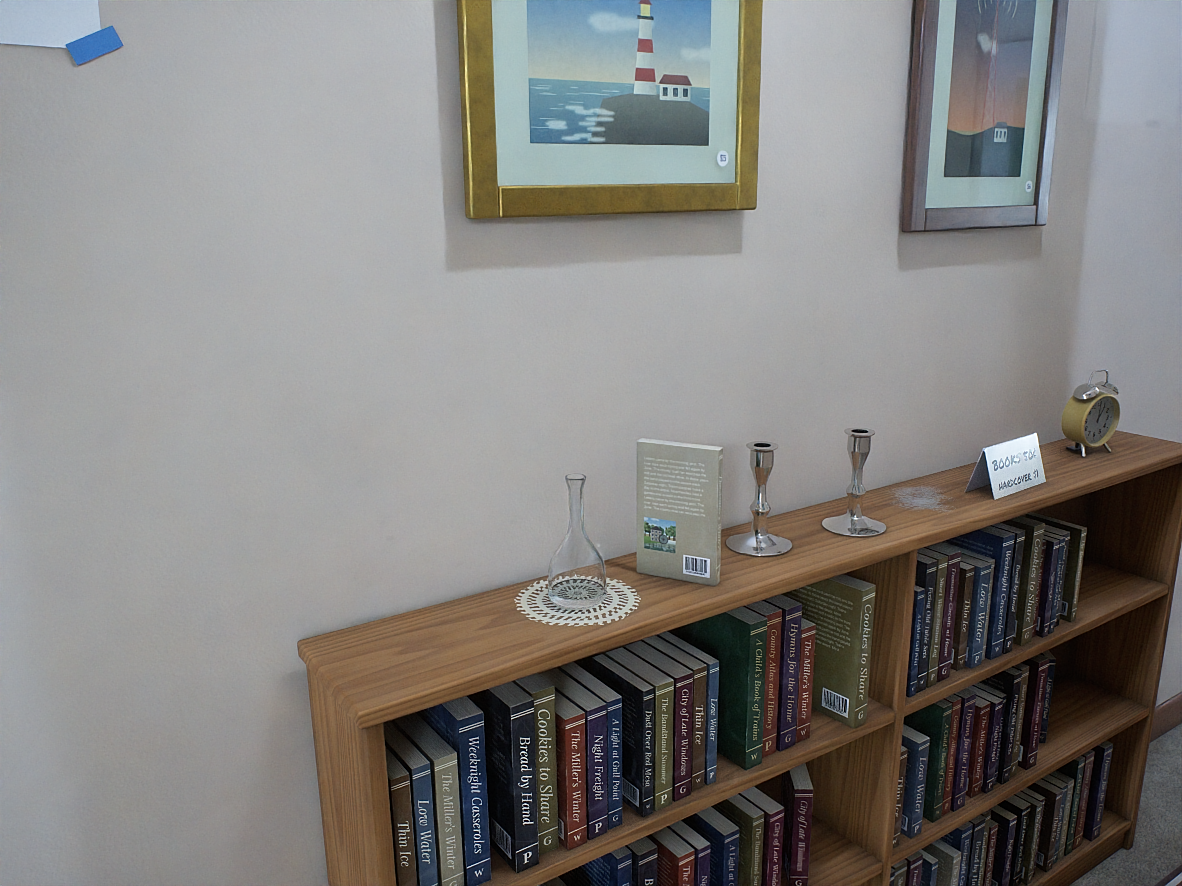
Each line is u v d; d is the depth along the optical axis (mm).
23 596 918
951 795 1602
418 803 1012
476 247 1105
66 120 857
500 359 1153
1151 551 1869
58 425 905
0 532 896
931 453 1659
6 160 838
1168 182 1909
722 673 1292
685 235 1268
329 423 1052
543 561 1250
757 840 1345
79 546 937
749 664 1245
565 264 1176
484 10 1018
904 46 1419
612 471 1282
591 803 1140
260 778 1094
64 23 839
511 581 1229
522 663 1014
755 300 1360
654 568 1227
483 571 1202
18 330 870
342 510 1082
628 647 1256
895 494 1536
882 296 1506
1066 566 1689
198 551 1002
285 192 975
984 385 1704
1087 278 1817
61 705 958
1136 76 1771
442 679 978
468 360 1130
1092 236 1797
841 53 1353
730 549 1313
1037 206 1632
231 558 1023
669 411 1315
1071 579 1685
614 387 1255
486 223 1106
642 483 1205
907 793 1536
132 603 976
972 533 1563
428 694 957
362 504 1093
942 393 1642
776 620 1269
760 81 1244
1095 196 1776
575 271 1186
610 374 1247
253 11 923
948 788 1592
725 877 1315
